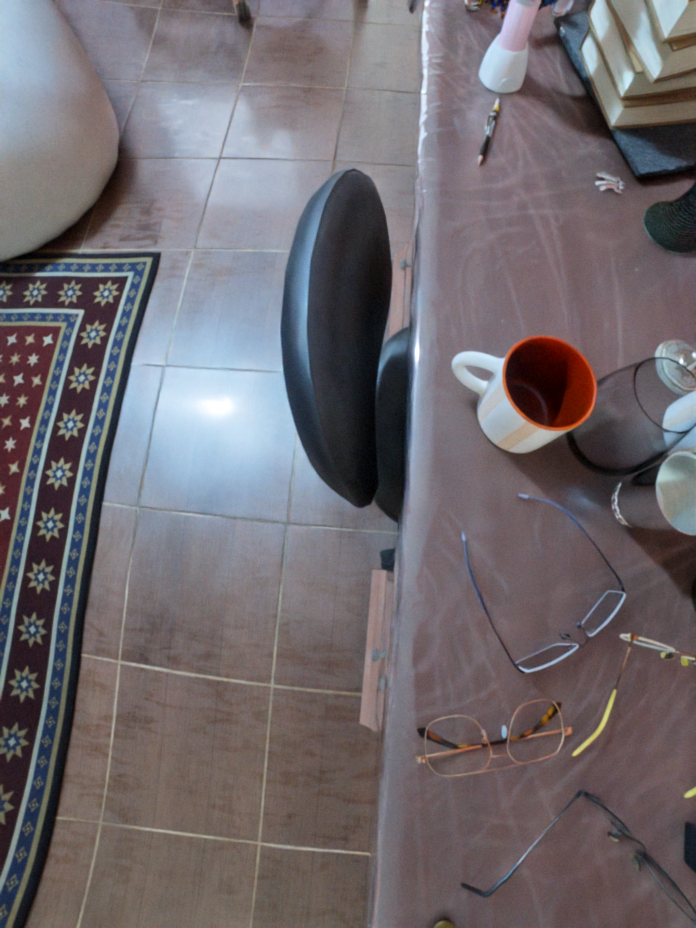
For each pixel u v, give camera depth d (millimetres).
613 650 378
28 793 1000
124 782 1017
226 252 1364
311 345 375
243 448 1220
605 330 451
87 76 1210
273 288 1333
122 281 1333
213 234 1380
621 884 334
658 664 375
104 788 1013
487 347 443
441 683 372
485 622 384
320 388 376
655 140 499
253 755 1041
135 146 1478
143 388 1258
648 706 366
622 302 460
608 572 394
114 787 1014
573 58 535
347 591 1140
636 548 399
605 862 337
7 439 1215
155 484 1195
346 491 450
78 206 1309
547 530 403
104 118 1276
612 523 405
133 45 1602
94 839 986
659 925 329
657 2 417
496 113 513
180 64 1580
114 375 1257
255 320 1308
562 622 384
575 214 486
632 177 503
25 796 999
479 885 333
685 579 392
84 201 1318
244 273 1345
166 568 1146
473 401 430
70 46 1157
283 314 393
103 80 1558
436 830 342
